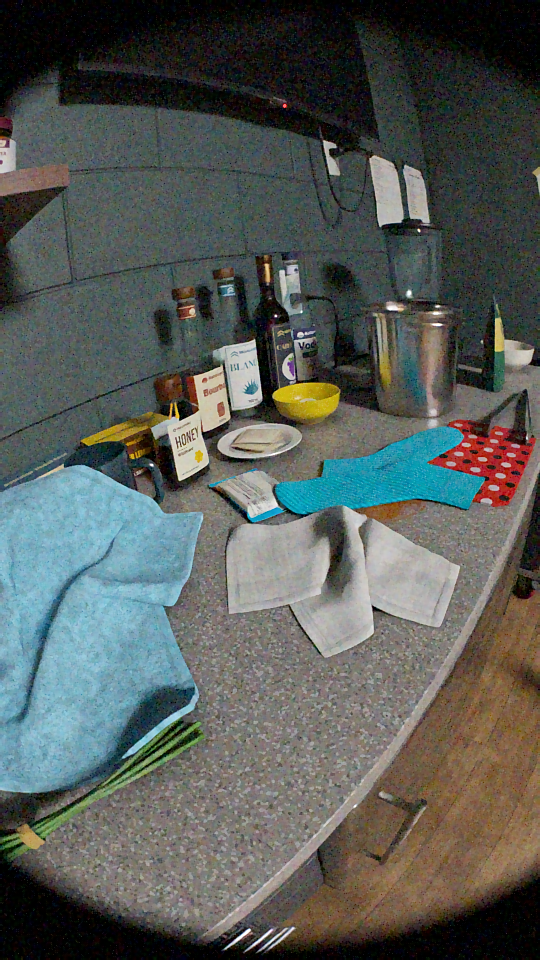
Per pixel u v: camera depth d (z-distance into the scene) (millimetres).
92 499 439
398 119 1186
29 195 290
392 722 250
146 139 569
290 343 831
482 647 543
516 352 910
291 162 858
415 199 1382
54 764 218
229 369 759
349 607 341
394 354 690
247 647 329
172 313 746
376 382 755
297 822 191
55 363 595
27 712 243
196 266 755
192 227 718
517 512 446
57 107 413
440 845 703
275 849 174
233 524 494
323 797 206
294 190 895
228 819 195
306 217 954
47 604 373
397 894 595
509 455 564
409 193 1336
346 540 398
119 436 606
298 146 858
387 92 1091
